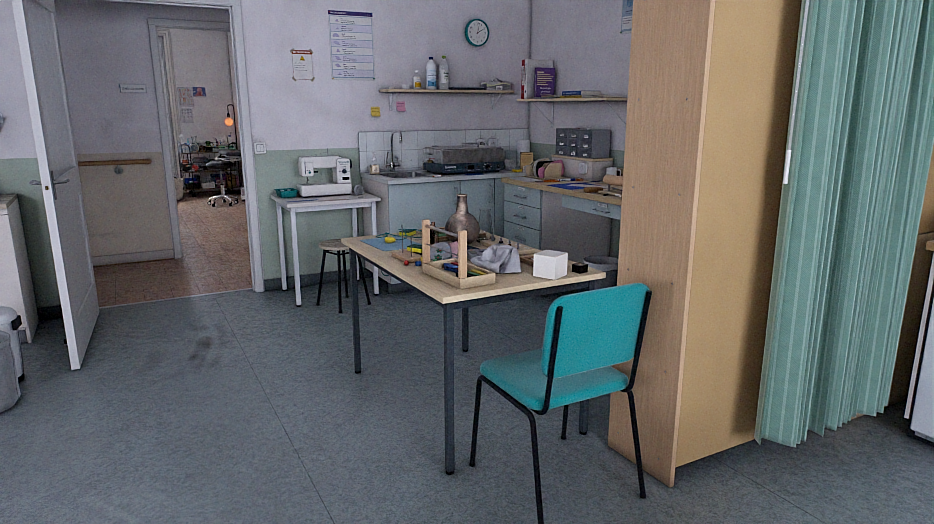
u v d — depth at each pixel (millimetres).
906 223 2467
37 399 3156
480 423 2917
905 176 2398
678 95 2169
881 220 2383
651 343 2422
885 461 2609
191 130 10407
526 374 2326
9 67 3953
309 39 4761
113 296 4853
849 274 2367
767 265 2425
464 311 3702
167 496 2374
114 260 5801
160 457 2637
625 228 2476
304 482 2462
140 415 2993
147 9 5524
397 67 5128
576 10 5061
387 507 2309
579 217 4816
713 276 2293
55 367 3541
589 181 4745
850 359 2461
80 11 5303
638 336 2218
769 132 2273
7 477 2496
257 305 4635
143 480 2475
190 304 4658
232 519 2242
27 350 3786
